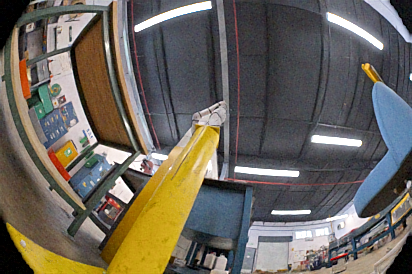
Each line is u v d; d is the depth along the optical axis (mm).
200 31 3126
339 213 5334
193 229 664
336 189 4733
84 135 2798
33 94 851
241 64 3411
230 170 5931
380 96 210
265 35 2735
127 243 200
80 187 2090
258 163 5009
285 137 4245
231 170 5913
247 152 5098
